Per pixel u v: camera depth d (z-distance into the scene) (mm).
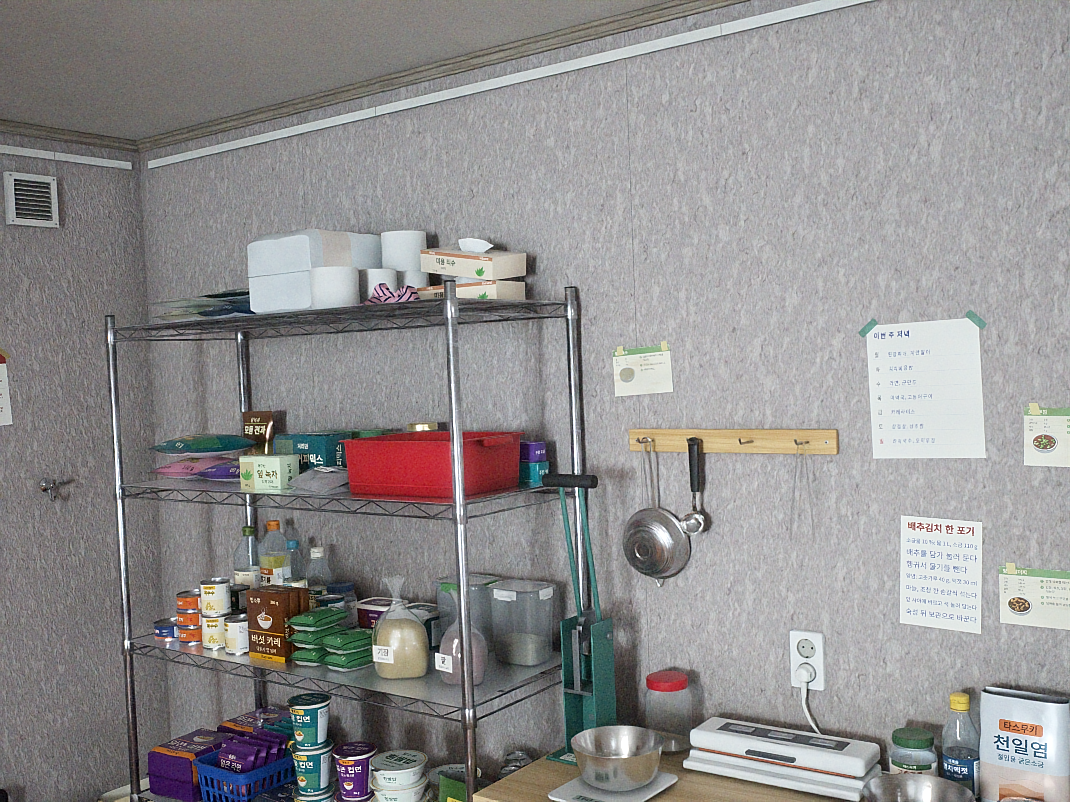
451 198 2764
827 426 2211
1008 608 2022
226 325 2955
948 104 2040
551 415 2615
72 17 2283
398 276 2674
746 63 2274
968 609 2064
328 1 2251
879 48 2110
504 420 2701
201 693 3482
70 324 3328
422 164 2816
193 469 2836
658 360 2433
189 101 3021
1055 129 1935
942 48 2041
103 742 3397
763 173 2264
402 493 2358
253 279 2683
